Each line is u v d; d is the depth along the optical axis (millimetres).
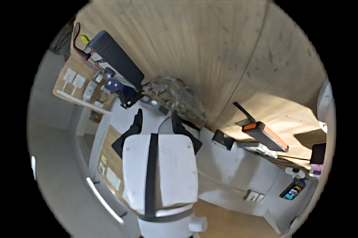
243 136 295
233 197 442
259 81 77
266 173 417
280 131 121
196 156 554
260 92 90
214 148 540
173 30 68
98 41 69
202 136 570
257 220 266
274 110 95
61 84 200
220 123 311
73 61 209
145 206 63
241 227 225
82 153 890
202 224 57
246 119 180
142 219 62
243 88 107
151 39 90
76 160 915
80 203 416
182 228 56
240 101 139
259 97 99
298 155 112
